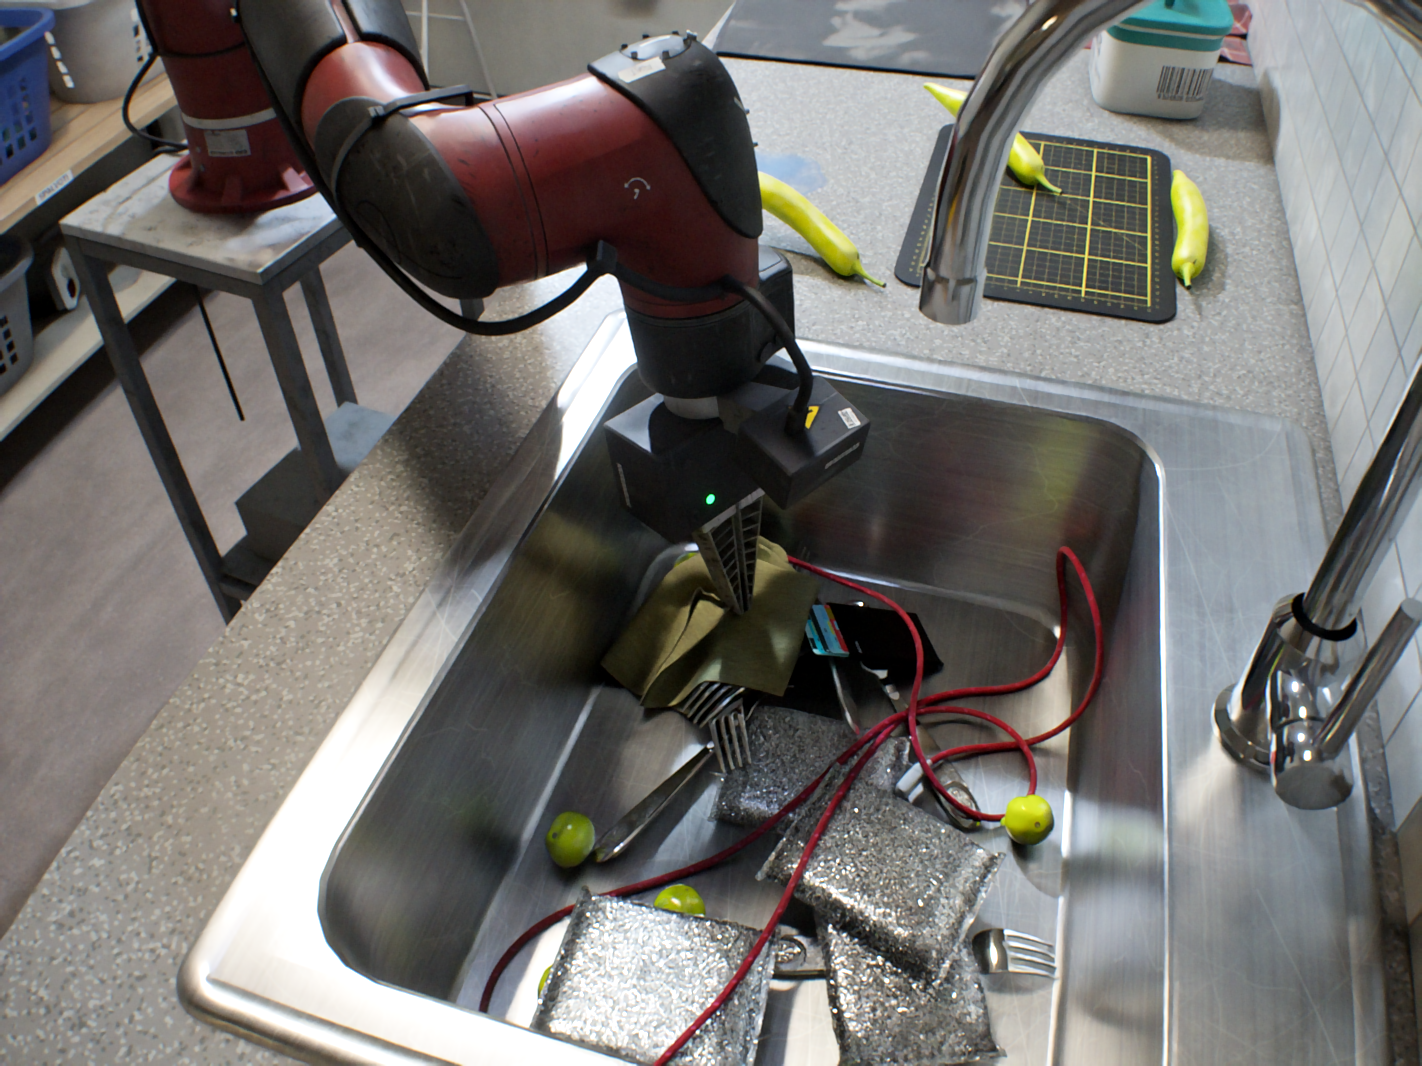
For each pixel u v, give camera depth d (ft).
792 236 2.943
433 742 1.836
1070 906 2.149
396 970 1.805
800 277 2.792
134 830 1.614
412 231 1.656
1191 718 1.797
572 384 2.418
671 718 2.471
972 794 2.324
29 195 6.087
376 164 1.658
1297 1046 1.410
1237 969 1.490
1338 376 2.358
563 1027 1.818
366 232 1.770
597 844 2.219
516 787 2.192
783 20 4.056
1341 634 1.664
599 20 9.616
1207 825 1.654
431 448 2.268
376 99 1.676
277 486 5.084
